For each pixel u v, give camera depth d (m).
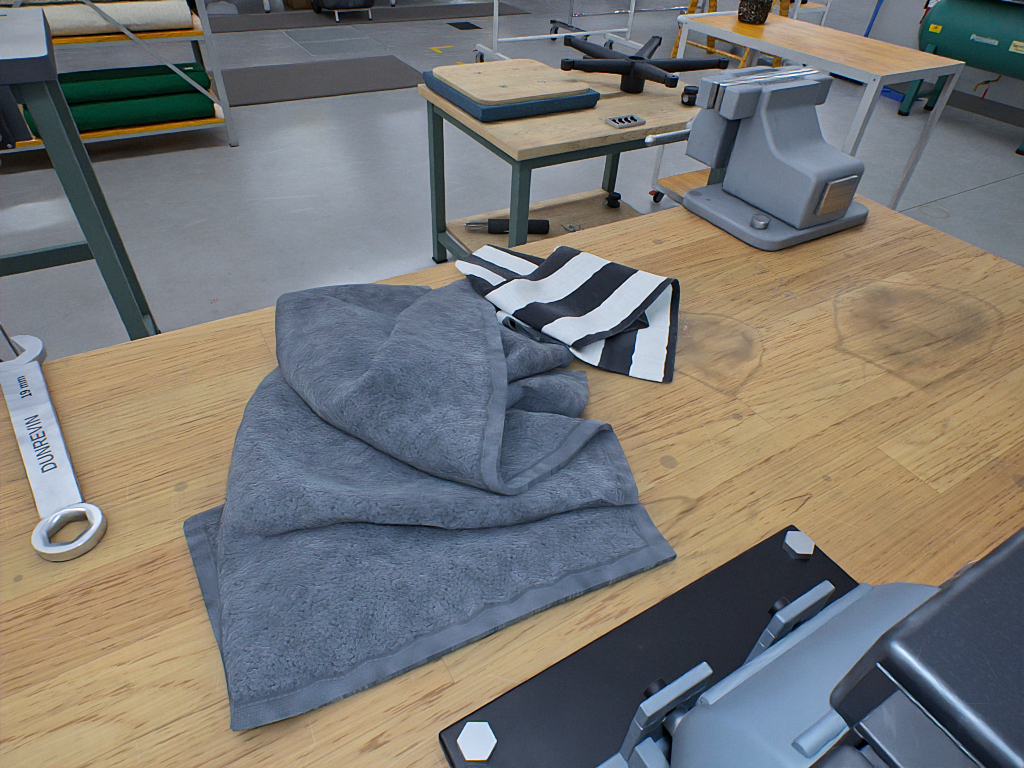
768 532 0.351
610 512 0.347
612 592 0.318
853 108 4.126
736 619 0.299
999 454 0.408
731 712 0.177
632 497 0.348
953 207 2.952
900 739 0.130
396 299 0.485
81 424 0.390
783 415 0.427
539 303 0.472
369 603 0.294
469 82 1.798
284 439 0.362
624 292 0.509
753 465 0.390
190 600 0.304
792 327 0.510
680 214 0.665
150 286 2.119
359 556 0.311
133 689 0.271
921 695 0.138
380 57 4.534
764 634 0.255
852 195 0.630
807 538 0.331
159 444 0.380
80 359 0.438
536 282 0.498
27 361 0.422
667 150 3.358
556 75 1.900
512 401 0.389
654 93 1.995
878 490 0.379
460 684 0.279
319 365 0.378
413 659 0.281
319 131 3.331
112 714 0.263
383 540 0.324
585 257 0.526
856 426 0.422
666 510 0.360
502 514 0.330
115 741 0.255
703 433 0.410
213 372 0.434
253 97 3.698
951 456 0.404
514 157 1.583
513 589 0.311
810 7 4.613
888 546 0.348
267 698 0.259
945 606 0.149
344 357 0.380
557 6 6.440
